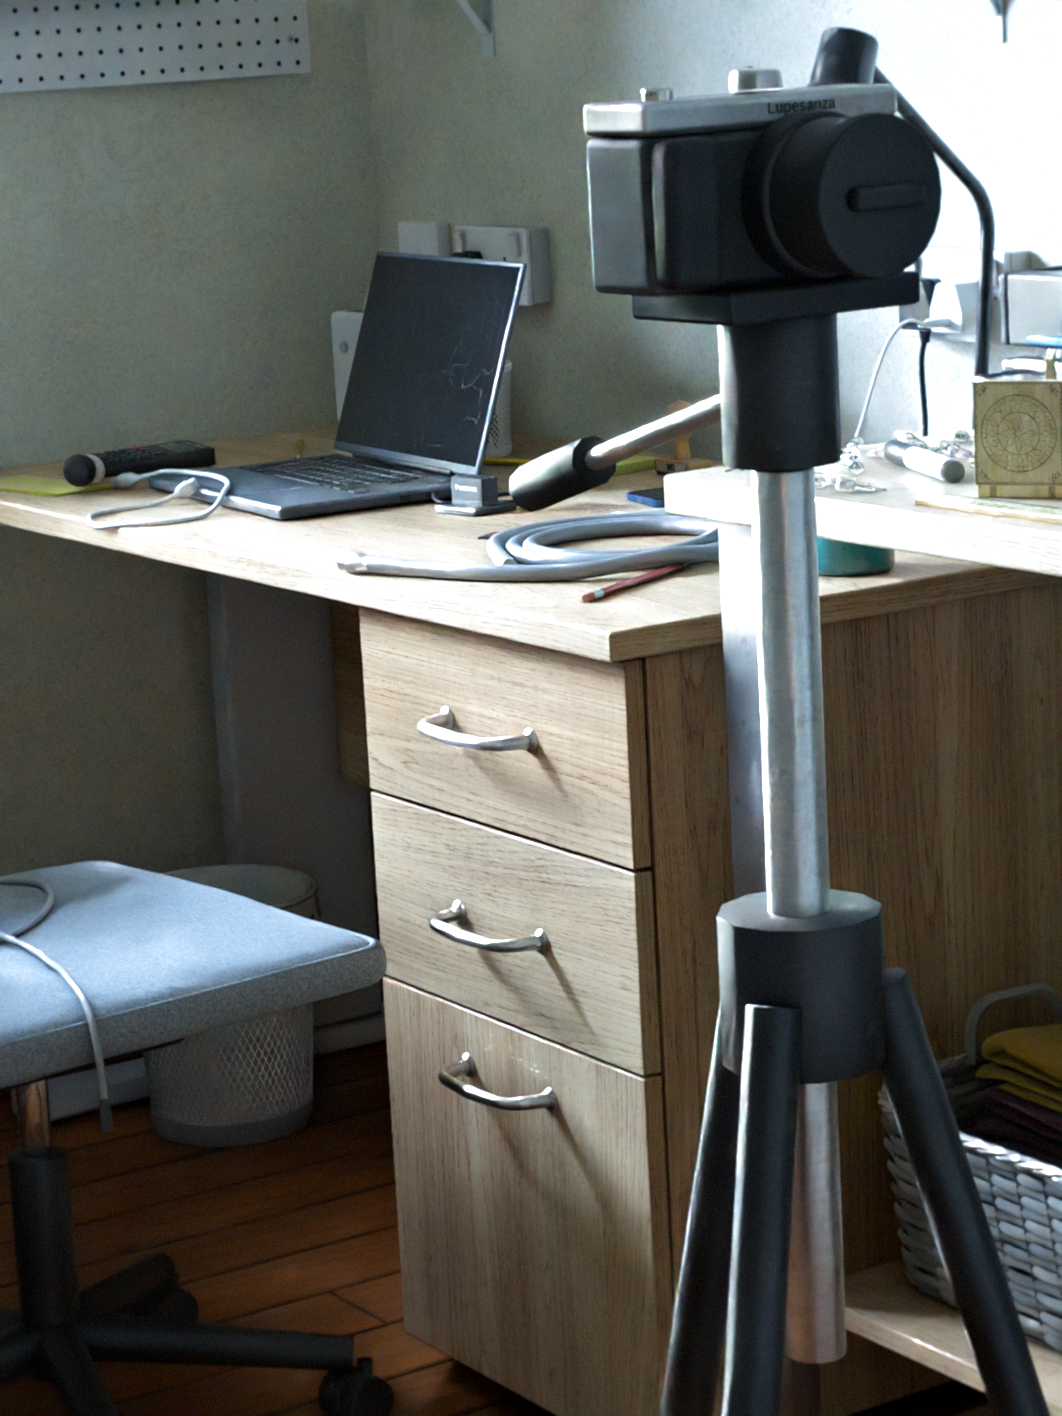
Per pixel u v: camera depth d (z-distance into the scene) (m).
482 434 3.446
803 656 1.293
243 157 4.048
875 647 2.846
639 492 3.359
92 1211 3.642
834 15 3.379
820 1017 1.300
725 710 2.769
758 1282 1.288
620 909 2.768
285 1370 3.187
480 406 3.459
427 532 3.235
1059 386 2.418
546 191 3.845
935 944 2.927
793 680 1.294
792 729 1.298
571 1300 2.924
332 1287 3.388
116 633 4.042
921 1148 1.337
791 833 1.306
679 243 1.208
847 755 2.845
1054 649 2.955
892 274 1.229
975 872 2.941
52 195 3.921
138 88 3.961
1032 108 3.162
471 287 3.517
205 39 3.975
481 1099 2.911
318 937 2.919
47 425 3.957
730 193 1.235
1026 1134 2.726
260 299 4.086
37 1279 2.989
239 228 4.058
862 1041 1.309
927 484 2.539
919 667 2.875
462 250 3.936
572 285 3.830
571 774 2.798
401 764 3.025
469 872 2.956
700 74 3.575
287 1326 3.295
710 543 2.993
